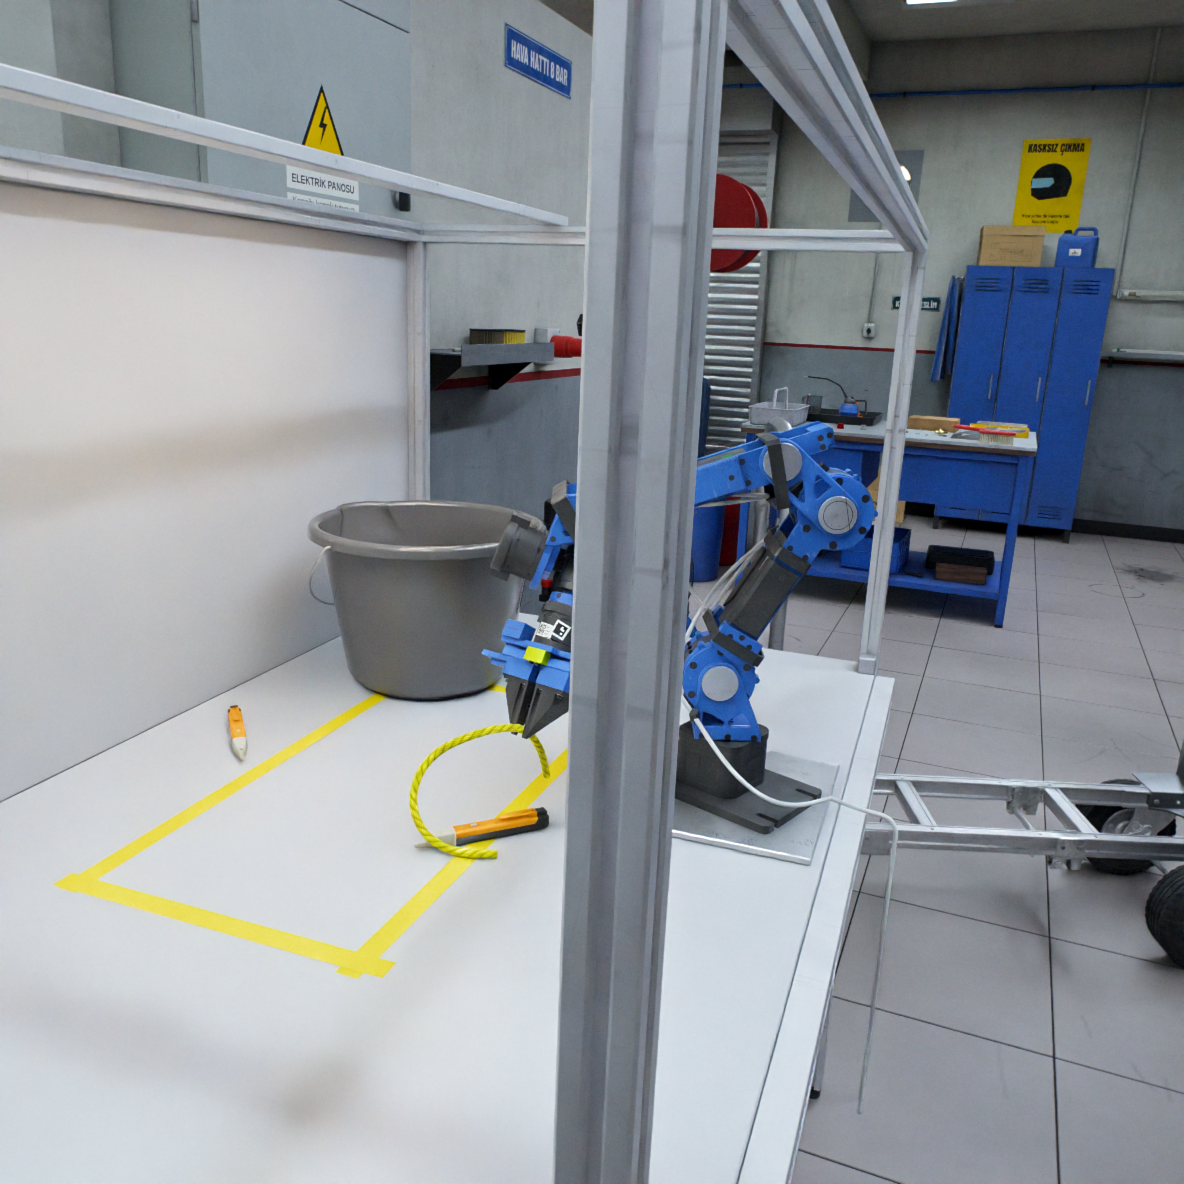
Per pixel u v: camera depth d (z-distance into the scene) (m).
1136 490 7.159
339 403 1.655
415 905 0.971
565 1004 0.351
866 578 5.126
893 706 3.874
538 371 3.034
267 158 1.019
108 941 0.899
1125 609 5.371
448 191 1.318
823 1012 0.888
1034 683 4.190
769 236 1.581
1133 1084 1.977
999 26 6.635
